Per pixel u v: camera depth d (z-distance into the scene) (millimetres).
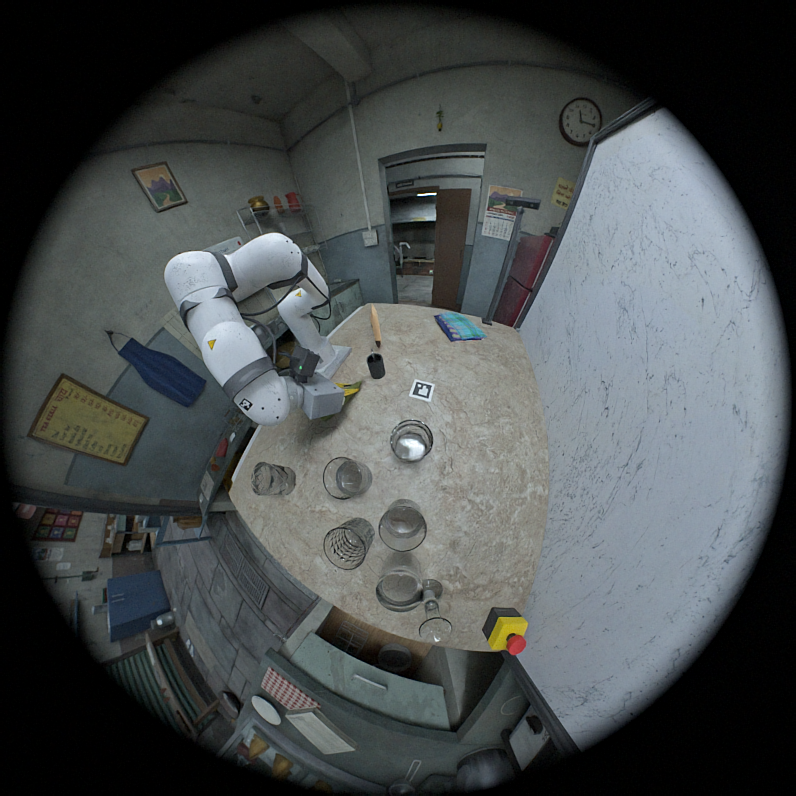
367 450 341
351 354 540
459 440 331
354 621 248
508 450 296
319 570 179
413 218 2483
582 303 169
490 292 1060
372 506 269
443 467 302
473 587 139
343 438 362
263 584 449
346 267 1341
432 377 442
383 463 321
